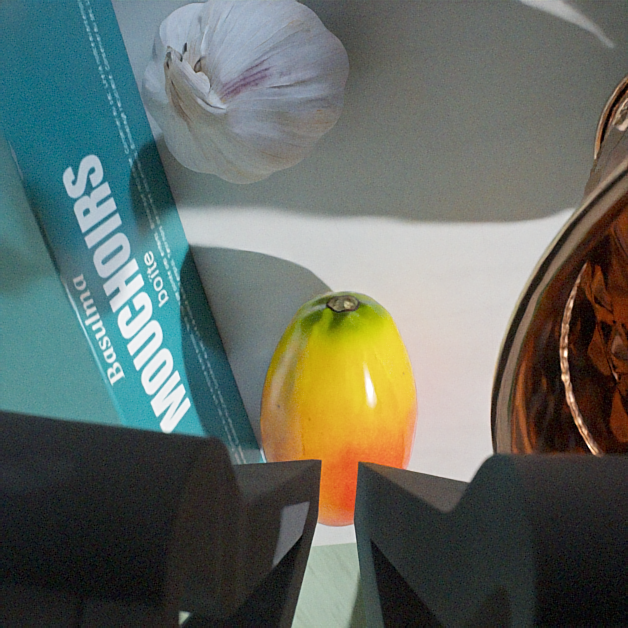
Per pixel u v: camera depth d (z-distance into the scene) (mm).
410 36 173
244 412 256
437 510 63
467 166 186
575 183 178
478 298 205
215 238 224
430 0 167
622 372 127
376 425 189
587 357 116
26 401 203
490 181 186
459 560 54
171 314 216
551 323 83
